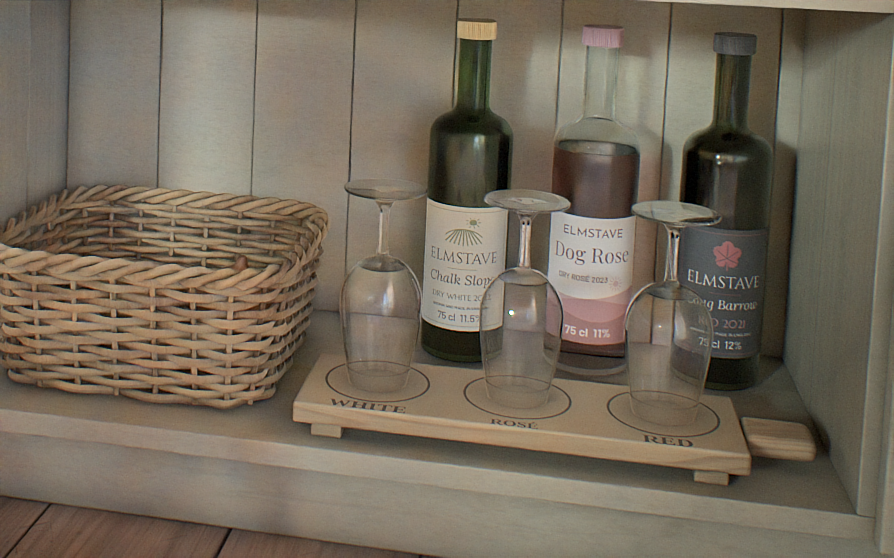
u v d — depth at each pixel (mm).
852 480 847
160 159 1221
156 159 1222
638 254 1138
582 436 878
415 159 1171
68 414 945
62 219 1145
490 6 1146
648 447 869
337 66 1179
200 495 957
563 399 940
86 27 1225
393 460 893
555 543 905
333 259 1195
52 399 972
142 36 1215
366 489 930
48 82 1187
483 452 907
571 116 1140
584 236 1045
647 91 1124
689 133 1120
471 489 883
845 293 895
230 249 1158
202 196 1169
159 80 1216
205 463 954
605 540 898
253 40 1193
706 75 1113
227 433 923
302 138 1191
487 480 880
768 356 1123
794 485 873
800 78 1098
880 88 829
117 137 1228
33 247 1091
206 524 961
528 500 906
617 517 895
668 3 1115
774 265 1115
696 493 856
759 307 1038
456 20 1155
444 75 1160
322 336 1132
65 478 978
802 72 1094
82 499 977
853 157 893
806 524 839
